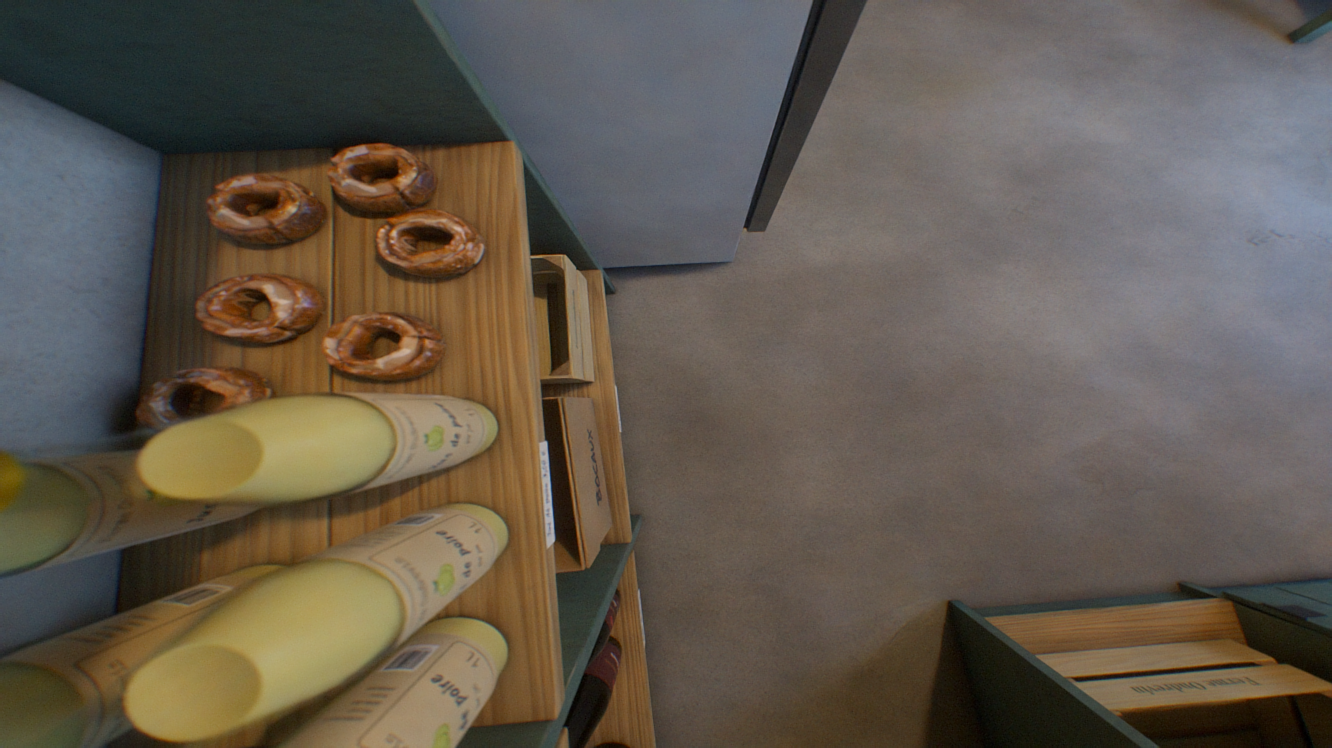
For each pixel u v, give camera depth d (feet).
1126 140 3.783
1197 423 3.305
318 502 1.167
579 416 2.134
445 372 1.246
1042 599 3.033
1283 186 3.729
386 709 0.772
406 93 1.167
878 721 2.862
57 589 1.018
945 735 2.855
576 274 2.504
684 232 2.730
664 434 3.194
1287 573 3.106
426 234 1.297
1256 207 3.683
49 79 1.051
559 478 2.492
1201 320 3.470
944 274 3.496
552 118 1.587
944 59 3.904
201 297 1.179
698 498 3.112
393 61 1.061
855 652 2.939
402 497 1.177
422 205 1.346
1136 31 4.016
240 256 1.297
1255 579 3.093
